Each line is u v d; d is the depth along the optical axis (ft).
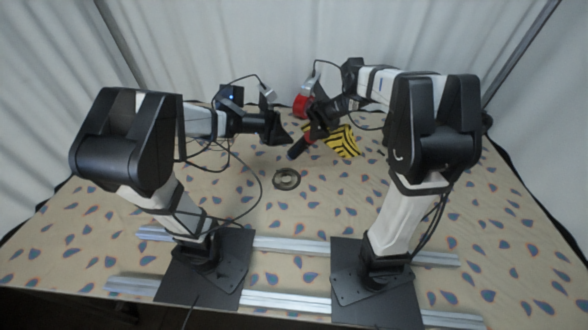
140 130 0.853
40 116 2.336
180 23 2.909
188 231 1.272
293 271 1.919
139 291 1.718
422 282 1.865
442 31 2.730
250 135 3.162
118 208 2.335
